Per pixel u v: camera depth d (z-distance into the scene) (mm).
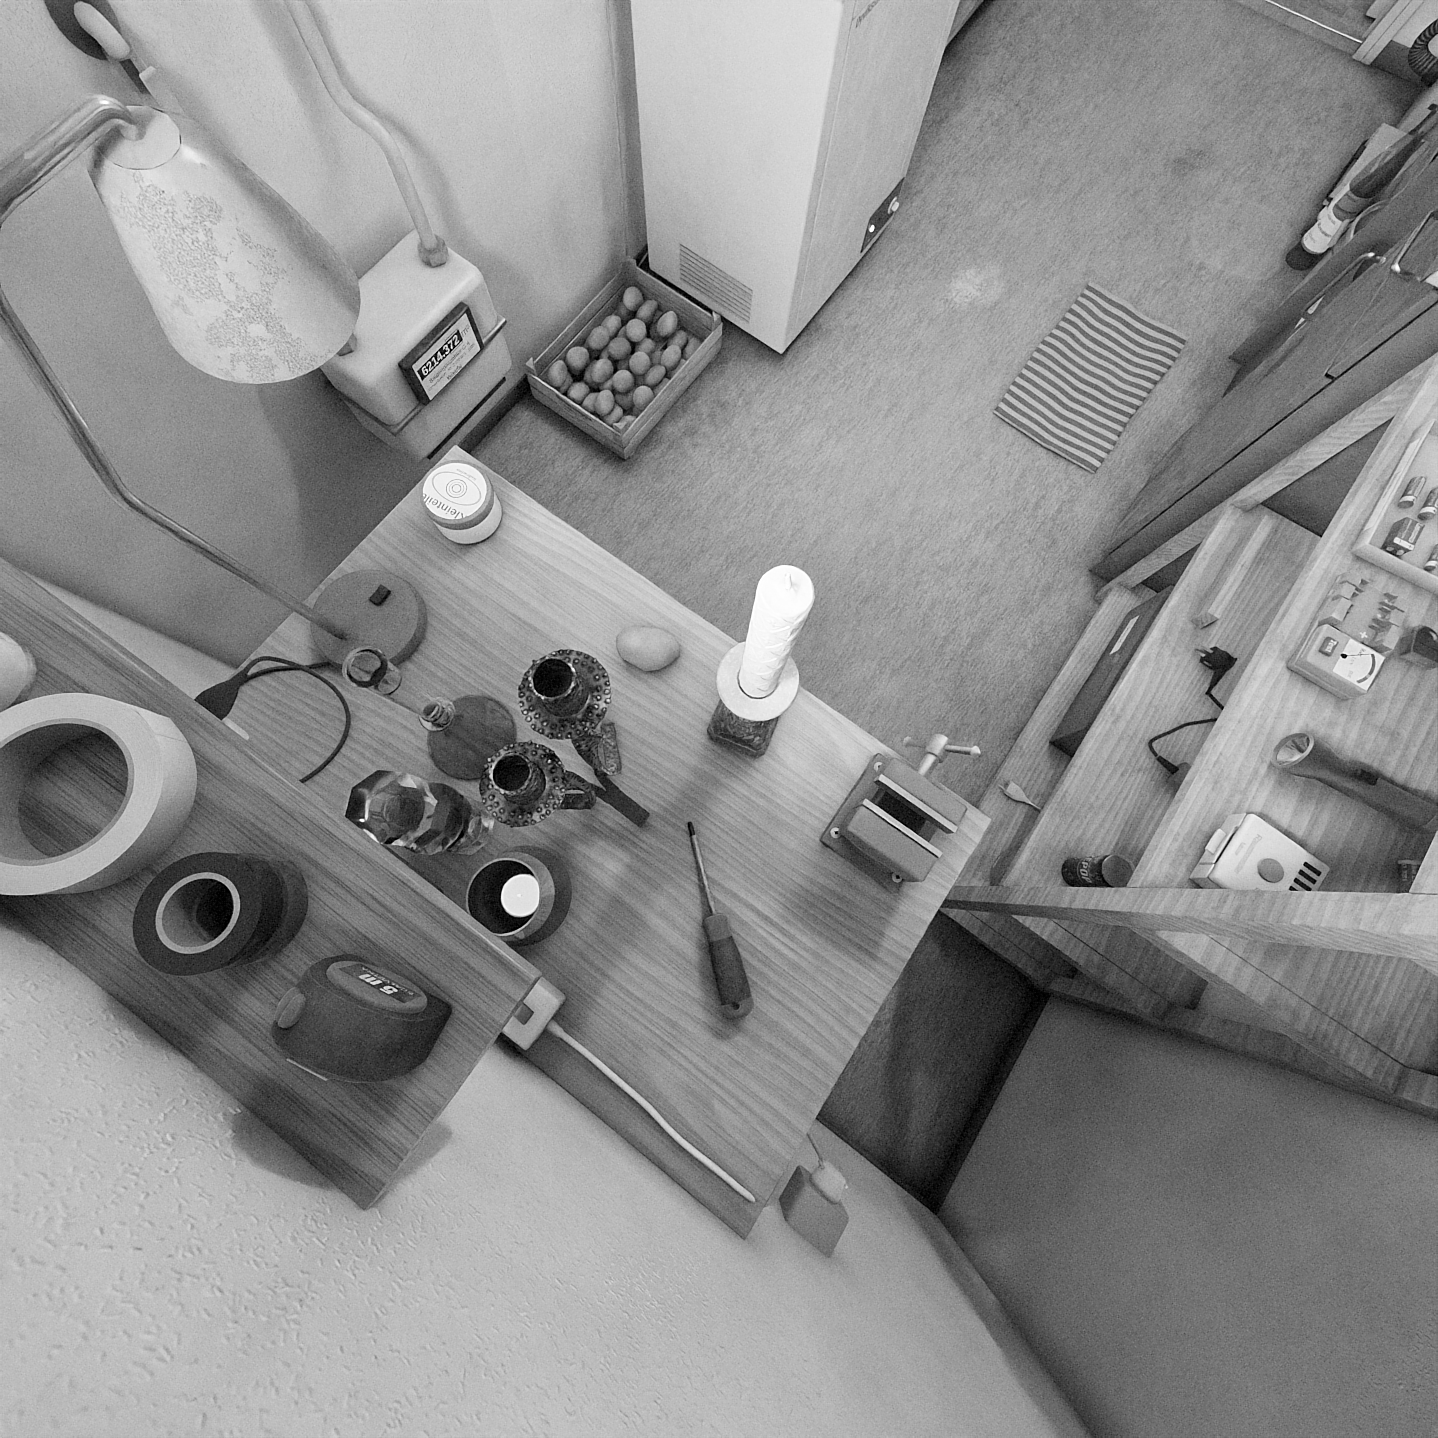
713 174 1571
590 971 684
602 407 1775
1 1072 296
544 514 808
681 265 1850
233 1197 311
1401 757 864
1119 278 2050
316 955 381
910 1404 584
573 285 1783
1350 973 797
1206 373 1979
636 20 1411
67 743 404
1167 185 2140
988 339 1979
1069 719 1554
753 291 1770
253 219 401
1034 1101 1321
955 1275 1061
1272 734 865
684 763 741
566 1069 661
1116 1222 1006
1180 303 2035
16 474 1024
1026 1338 1026
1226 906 663
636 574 794
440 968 382
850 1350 590
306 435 1371
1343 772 815
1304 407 1208
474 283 1256
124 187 373
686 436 1857
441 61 1190
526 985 381
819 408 1898
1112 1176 1059
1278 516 1351
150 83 857
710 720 754
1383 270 1251
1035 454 1891
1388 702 882
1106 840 1176
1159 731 1230
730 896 708
